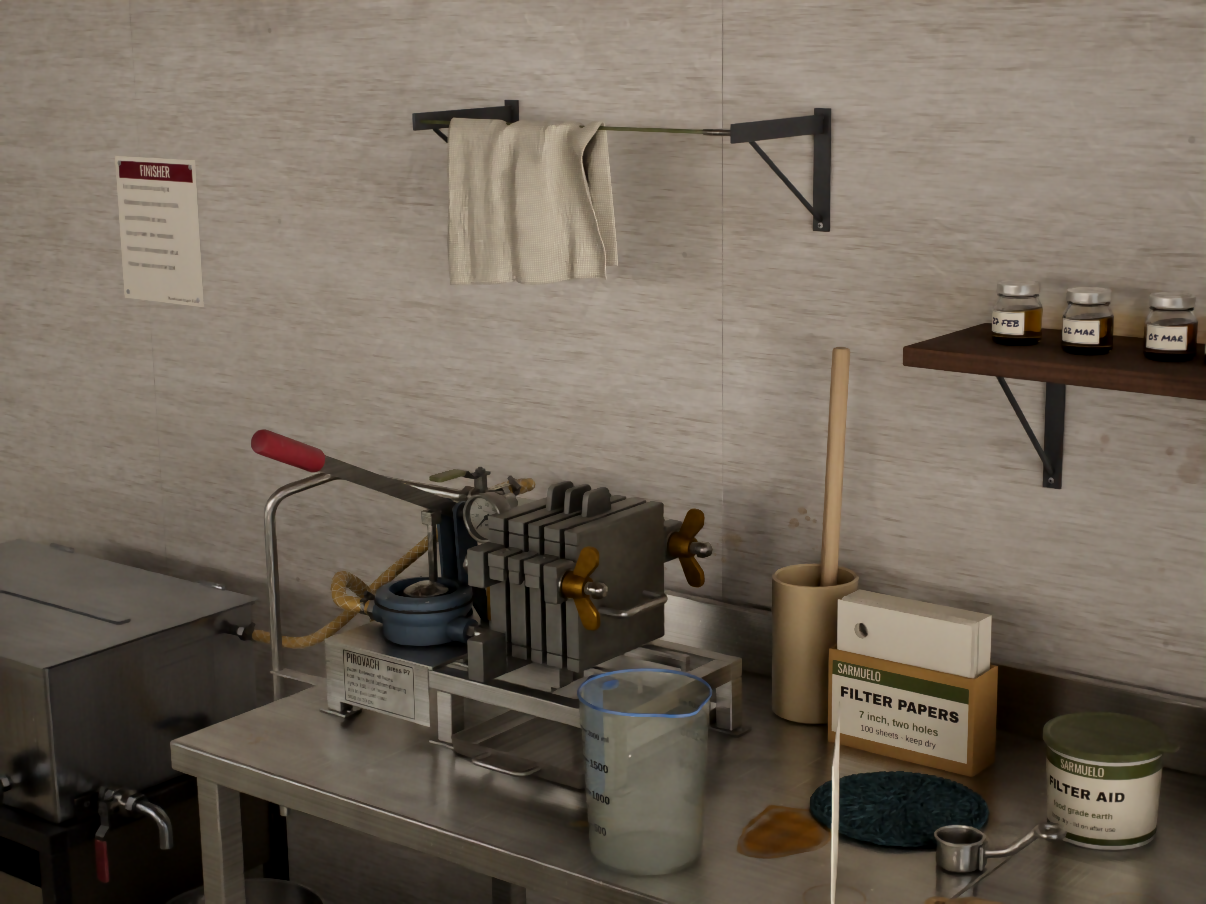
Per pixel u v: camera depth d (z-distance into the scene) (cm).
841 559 270.2
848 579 261.5
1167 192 232.5
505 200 266.8
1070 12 235.7
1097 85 235.3
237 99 326.2
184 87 333.6
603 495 248.0
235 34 323.7
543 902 317.5
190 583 333.6
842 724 250.5
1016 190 244.2
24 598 326.5
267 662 348.3
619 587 247.1
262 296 331.4
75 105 352.0
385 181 309.2
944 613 242.0
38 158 361.3
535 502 253.4
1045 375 223.4
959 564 259.0
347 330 320.6
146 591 329.4
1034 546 251.8
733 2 264.1
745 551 279.9
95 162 351.6
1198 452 236.1
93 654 299.6
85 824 300.9
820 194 260.8
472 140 268.7
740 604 282.2
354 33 307.4
